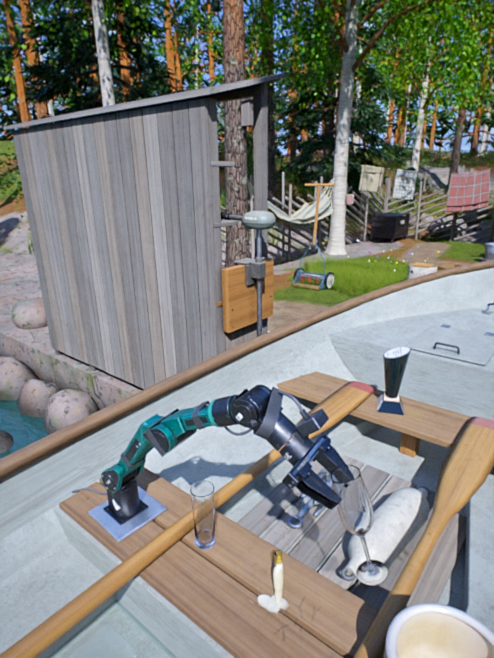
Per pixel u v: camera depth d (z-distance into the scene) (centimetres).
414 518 126.5
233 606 93.7
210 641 88.9
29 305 450.7
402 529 122.0
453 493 120.8
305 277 609.4
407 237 1051.0
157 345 281.1
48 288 354.9
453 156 2032.6
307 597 95.4
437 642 77.8
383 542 117.0
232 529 114.1
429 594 114.4
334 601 94.4
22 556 116.6
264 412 80.2
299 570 101.9
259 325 255.4
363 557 115.3
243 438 173.1
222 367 176.7
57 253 330.1
